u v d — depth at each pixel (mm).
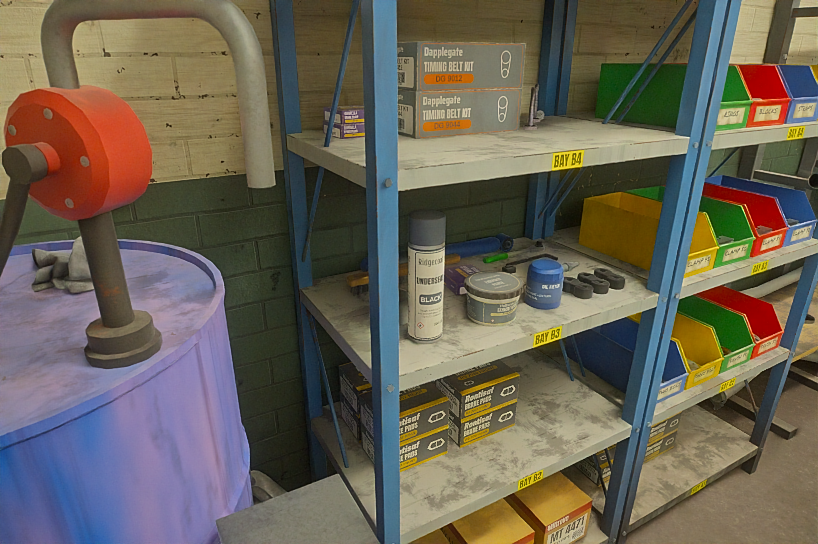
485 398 1208
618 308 1100
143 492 568
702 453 1741
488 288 1003
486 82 1025
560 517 1343
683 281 1222
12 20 825
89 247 537
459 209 1386
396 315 818
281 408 1320
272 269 1185
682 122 1036
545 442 1240
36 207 925
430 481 1127
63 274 768
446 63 969
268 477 1252
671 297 1185
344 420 1308
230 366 753
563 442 1240
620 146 940
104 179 481
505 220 1477
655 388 1286
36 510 484
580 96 1461
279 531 652
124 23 899
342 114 974
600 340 1460
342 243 1250
